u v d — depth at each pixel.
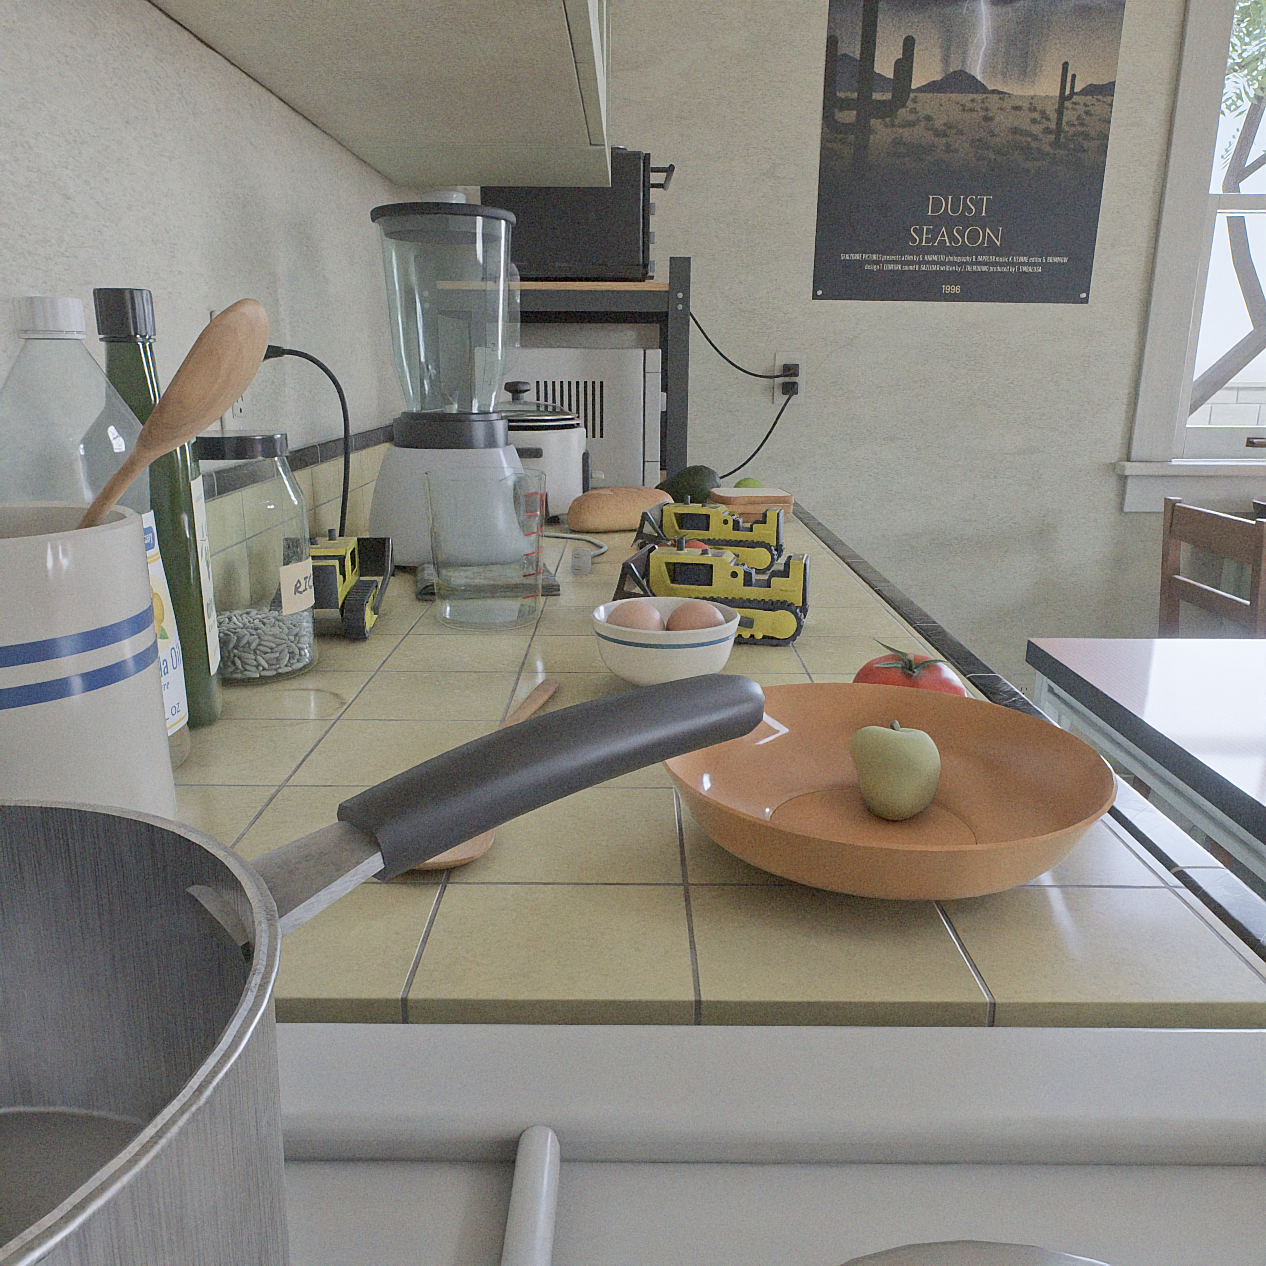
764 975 0.394
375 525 1.129
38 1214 0.240
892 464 2.369
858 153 2.196
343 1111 0.319
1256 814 0.735
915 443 2.357
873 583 1.085
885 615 0.954
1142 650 1.116
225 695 0.717
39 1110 0.272
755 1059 0.343
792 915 0.436
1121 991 0.385
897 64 2.151
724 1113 0.319
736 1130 0.315
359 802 0.247
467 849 0.476
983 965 0.401
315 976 0.391
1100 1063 0.342
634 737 0.284
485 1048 0.348
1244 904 0.444
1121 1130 0.315
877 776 0.507
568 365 1.805
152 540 0.562
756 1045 0.350
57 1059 0.269
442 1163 0.317
